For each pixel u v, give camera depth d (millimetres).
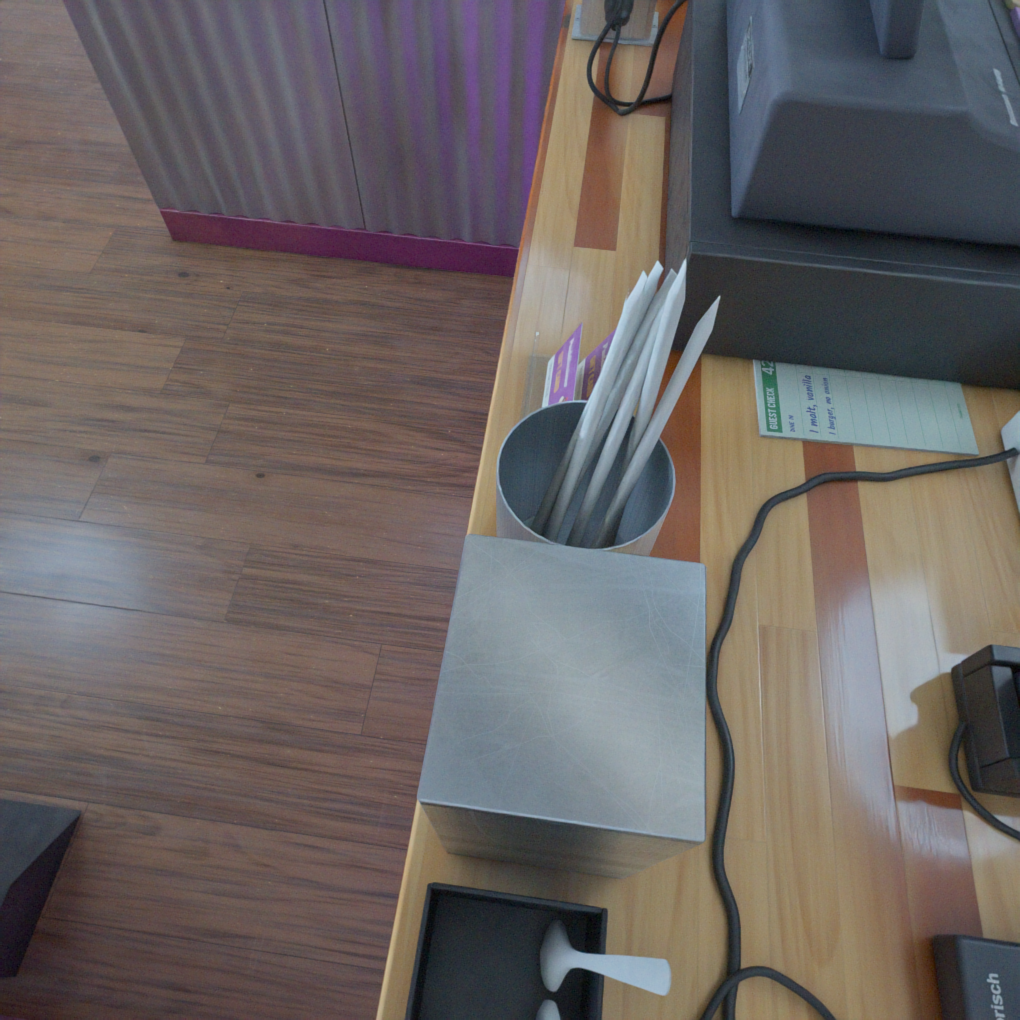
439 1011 389
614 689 288
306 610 1495
